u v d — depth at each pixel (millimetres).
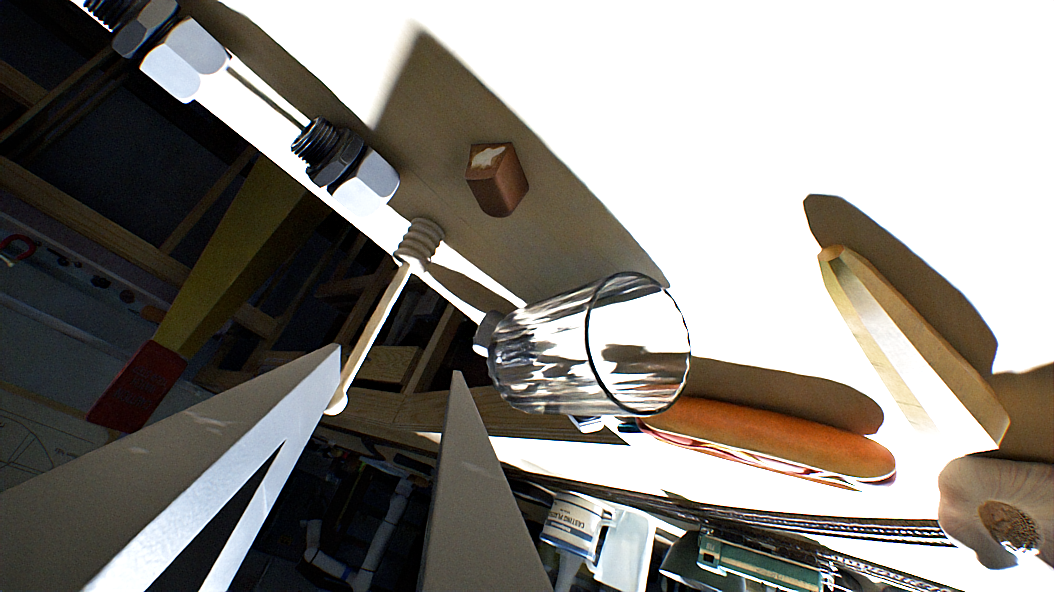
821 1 118
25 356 2066
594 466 649
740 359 275
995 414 196
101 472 59
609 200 205
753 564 595
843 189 159
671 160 175
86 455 60
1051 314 171
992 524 242
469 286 325
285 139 257
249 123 257
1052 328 176
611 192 200
